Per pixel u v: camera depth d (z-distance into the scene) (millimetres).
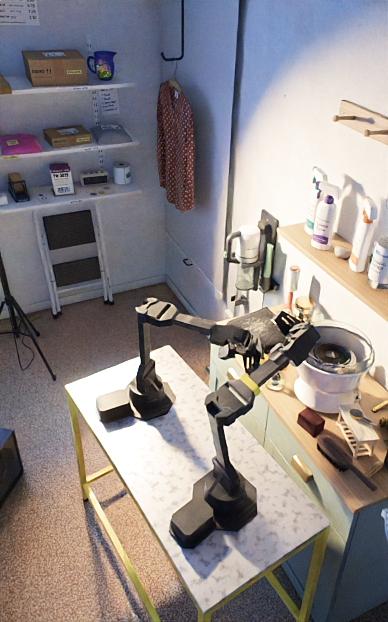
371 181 1827
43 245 3450
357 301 2035
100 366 3251
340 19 1804
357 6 1730
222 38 2423
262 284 2504
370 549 1806
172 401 2047
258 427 2090
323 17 1873
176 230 3490
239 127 2526
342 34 1809
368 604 2069
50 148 2931
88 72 3024
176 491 1746
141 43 3065
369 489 1650
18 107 2968
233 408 1433
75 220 3403
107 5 2900
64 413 2946
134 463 1828
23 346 3384
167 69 3027
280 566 2310
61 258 3553
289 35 2054
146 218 3666
